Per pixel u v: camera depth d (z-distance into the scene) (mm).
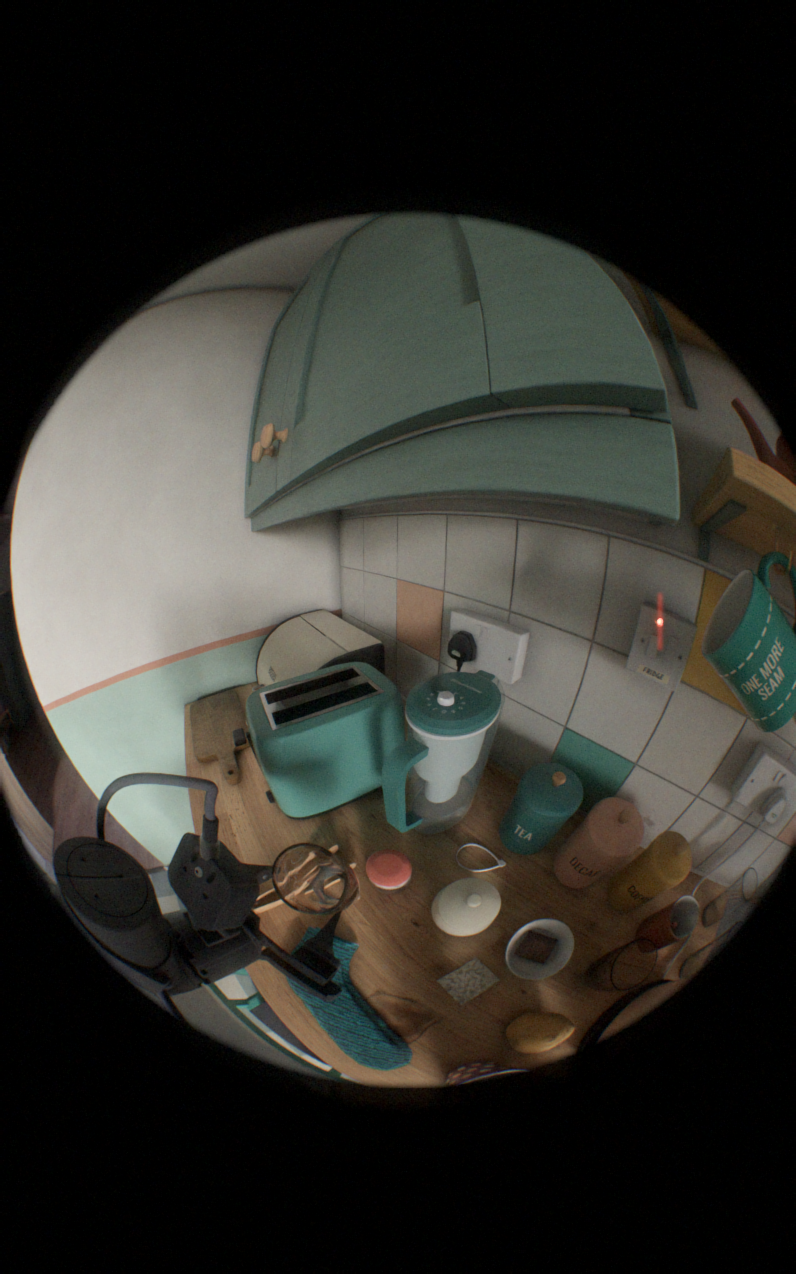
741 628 62
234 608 676
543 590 378
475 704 305
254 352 332
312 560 793
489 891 228
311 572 806
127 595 419
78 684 320
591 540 293
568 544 323
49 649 211
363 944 195
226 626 674
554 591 364
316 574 819
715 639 109
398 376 96
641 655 245
